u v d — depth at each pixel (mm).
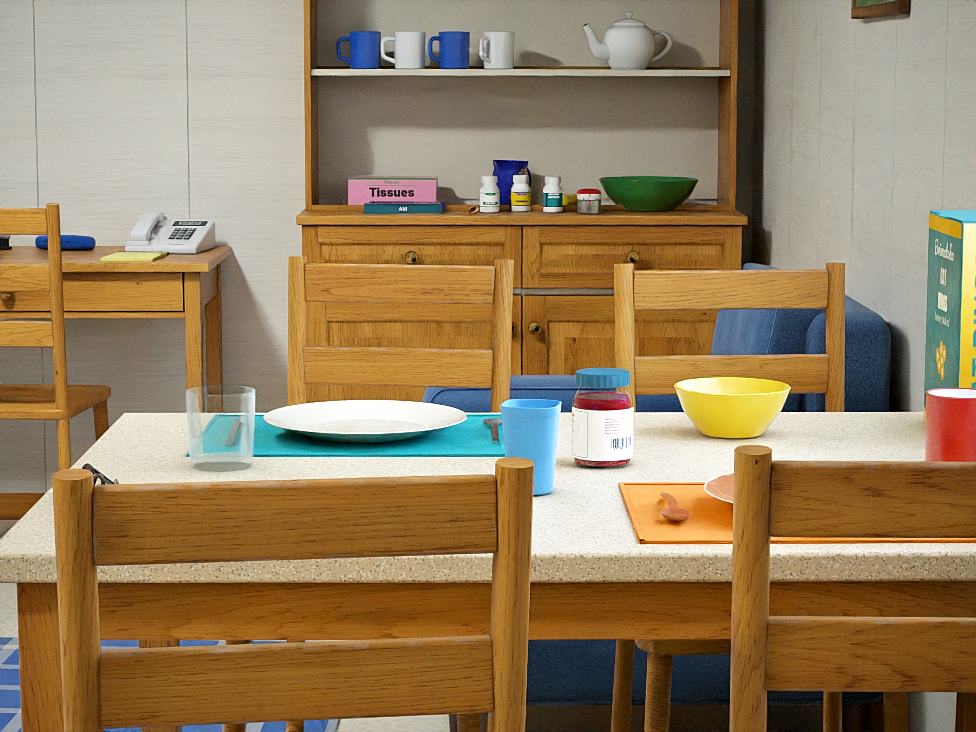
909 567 2080
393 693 1642
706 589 2112
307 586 2106
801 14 4894
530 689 3651
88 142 5693
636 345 5368
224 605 2107
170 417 2873
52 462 5811
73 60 5663
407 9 5650
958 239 2641
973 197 3238
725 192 5548
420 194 5556
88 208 5717
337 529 1603
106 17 5649
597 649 3637
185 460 2559
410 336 5357
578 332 5364
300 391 3373
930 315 2801
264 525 1594
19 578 2068
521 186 5436
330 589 2107
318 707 1635
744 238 5755
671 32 5668
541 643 3636
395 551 1612
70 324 5760
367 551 1609
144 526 1580
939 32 3466
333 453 2585
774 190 5330
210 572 2070
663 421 2847
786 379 3283
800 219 4917
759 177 5602
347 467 2517
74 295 5262
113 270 5229
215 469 2502
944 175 3434
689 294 3266
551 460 2346
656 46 5673
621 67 5517
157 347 5772
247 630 2111
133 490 1576
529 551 1630
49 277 4835
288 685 1628
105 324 5761
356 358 3362
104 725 1611
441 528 1615
